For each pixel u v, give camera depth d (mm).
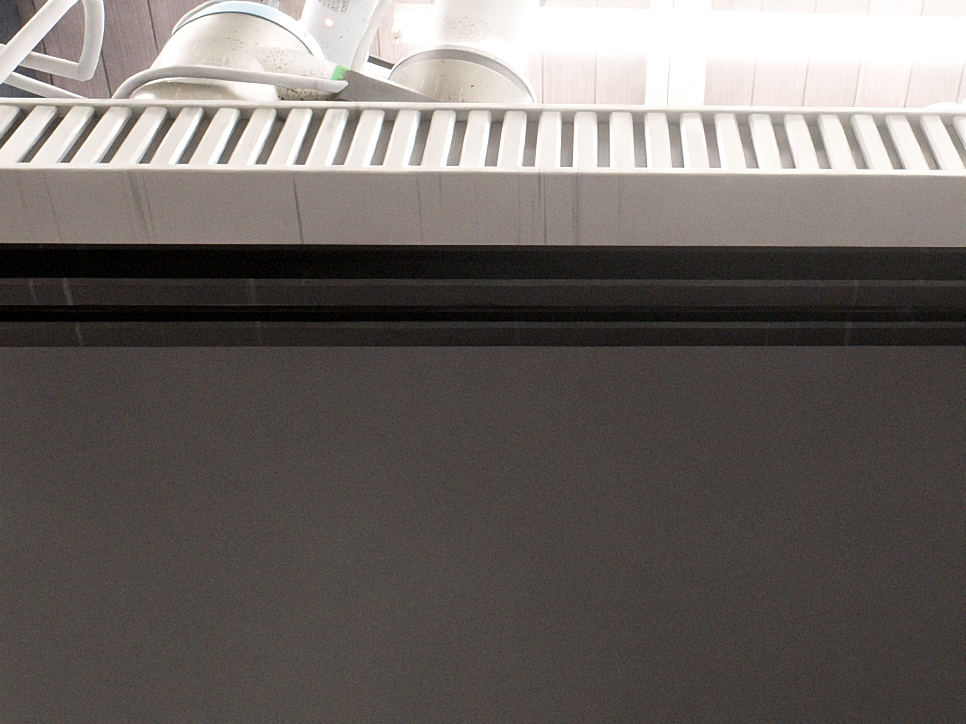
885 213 387
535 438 465
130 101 401
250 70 583
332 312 398
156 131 390
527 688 545
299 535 487
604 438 467
